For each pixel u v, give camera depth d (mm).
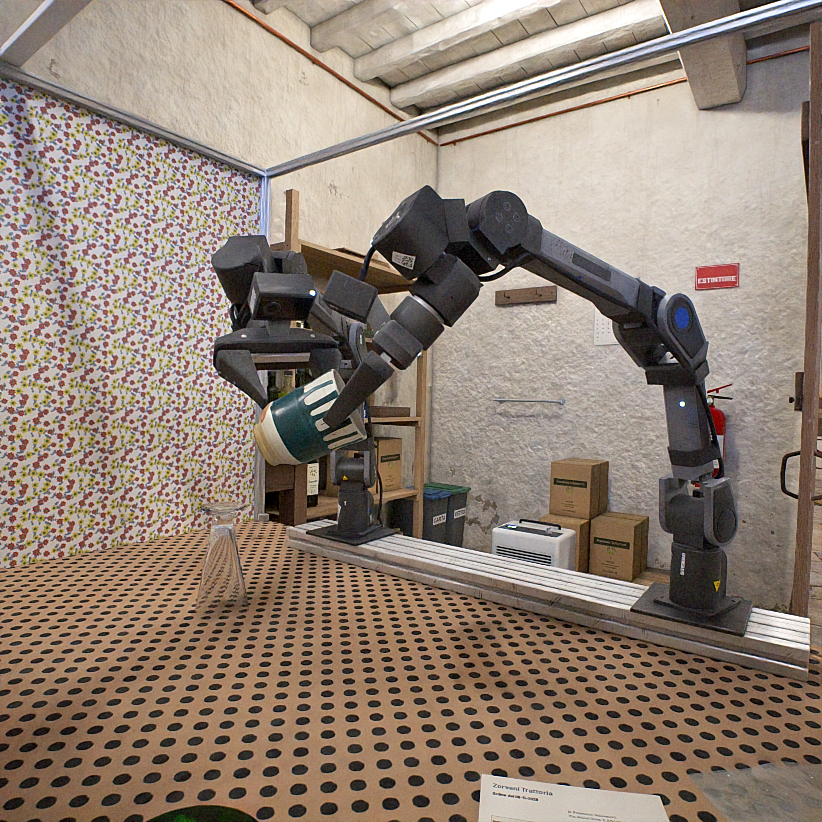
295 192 2214
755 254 2695
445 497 3283
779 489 2642
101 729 522
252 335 636
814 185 1577
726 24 786
